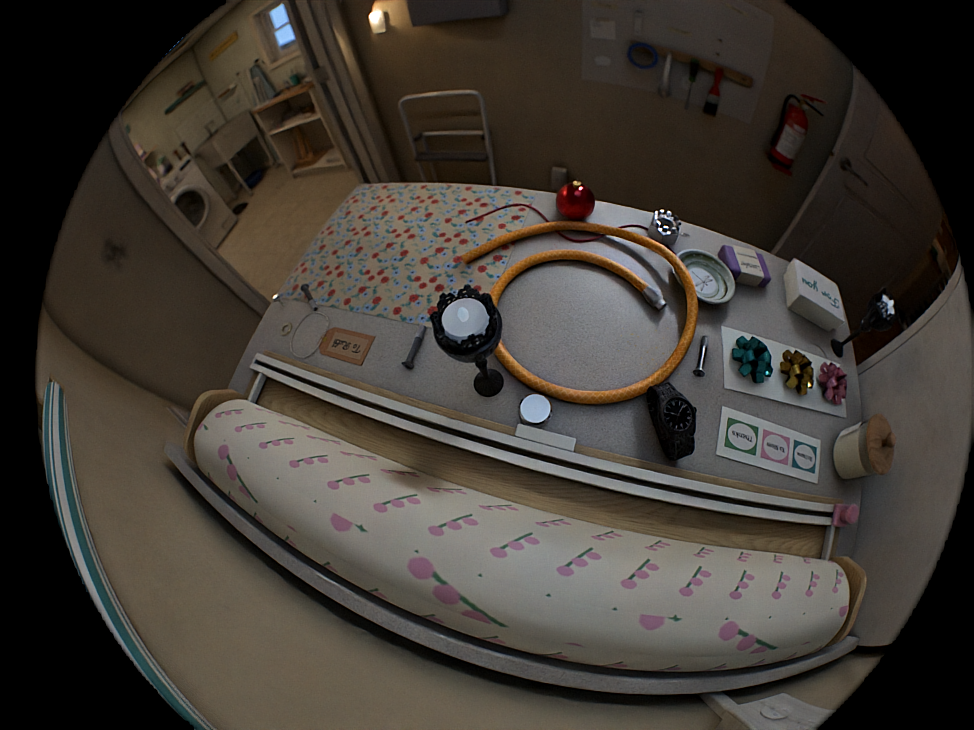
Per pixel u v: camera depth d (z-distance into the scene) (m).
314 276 0.465
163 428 0.417
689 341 0.342
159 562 0.116
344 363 0.395
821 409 0.306
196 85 1.110
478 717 0.137
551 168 1.350
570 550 0.225
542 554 0.219
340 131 1.221
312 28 0.596
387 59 0.898
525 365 0.371
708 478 0.290
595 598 0.191
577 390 0.342
